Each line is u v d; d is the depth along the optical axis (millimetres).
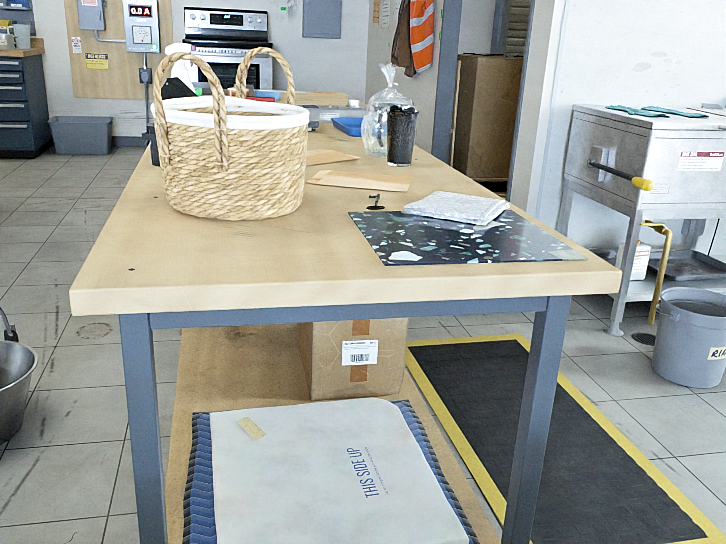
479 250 1055
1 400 1828
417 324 2834
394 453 1578
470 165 5059
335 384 1836
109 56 6137
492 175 5138
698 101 3264
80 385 2239
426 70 4772
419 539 1315
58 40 6019
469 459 1945
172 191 1165
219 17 5992
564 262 1030
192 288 869
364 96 6784
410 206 1241
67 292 2987
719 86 3259
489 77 4850
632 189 2641
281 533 1313
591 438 2075
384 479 1485
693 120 2621
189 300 874
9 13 5851
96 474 1807
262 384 1914
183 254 983
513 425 2125
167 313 932
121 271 905
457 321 2883
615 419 2192
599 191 2871
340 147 1935
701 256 3263
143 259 955
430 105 4707
